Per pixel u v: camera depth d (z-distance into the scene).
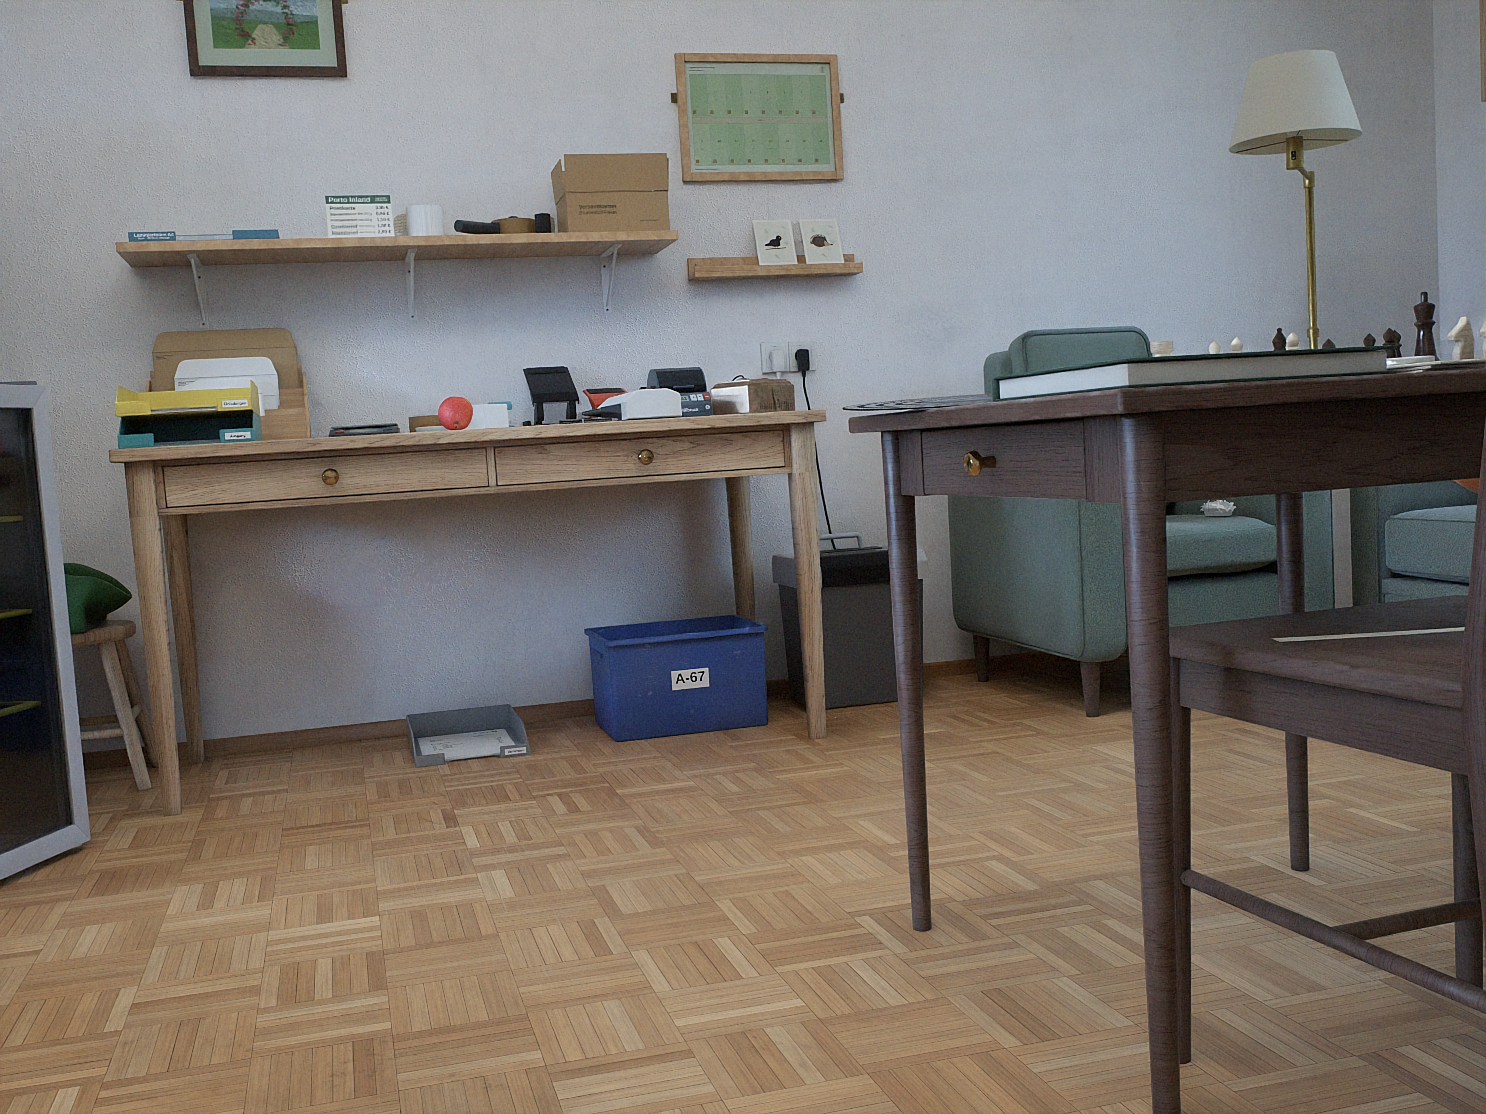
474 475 3.036
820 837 2.458
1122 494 1.344
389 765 3.276
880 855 2.330
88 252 3.381
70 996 1.914
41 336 3.366
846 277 3.878
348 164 3.522
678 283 3.758
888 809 2.615
